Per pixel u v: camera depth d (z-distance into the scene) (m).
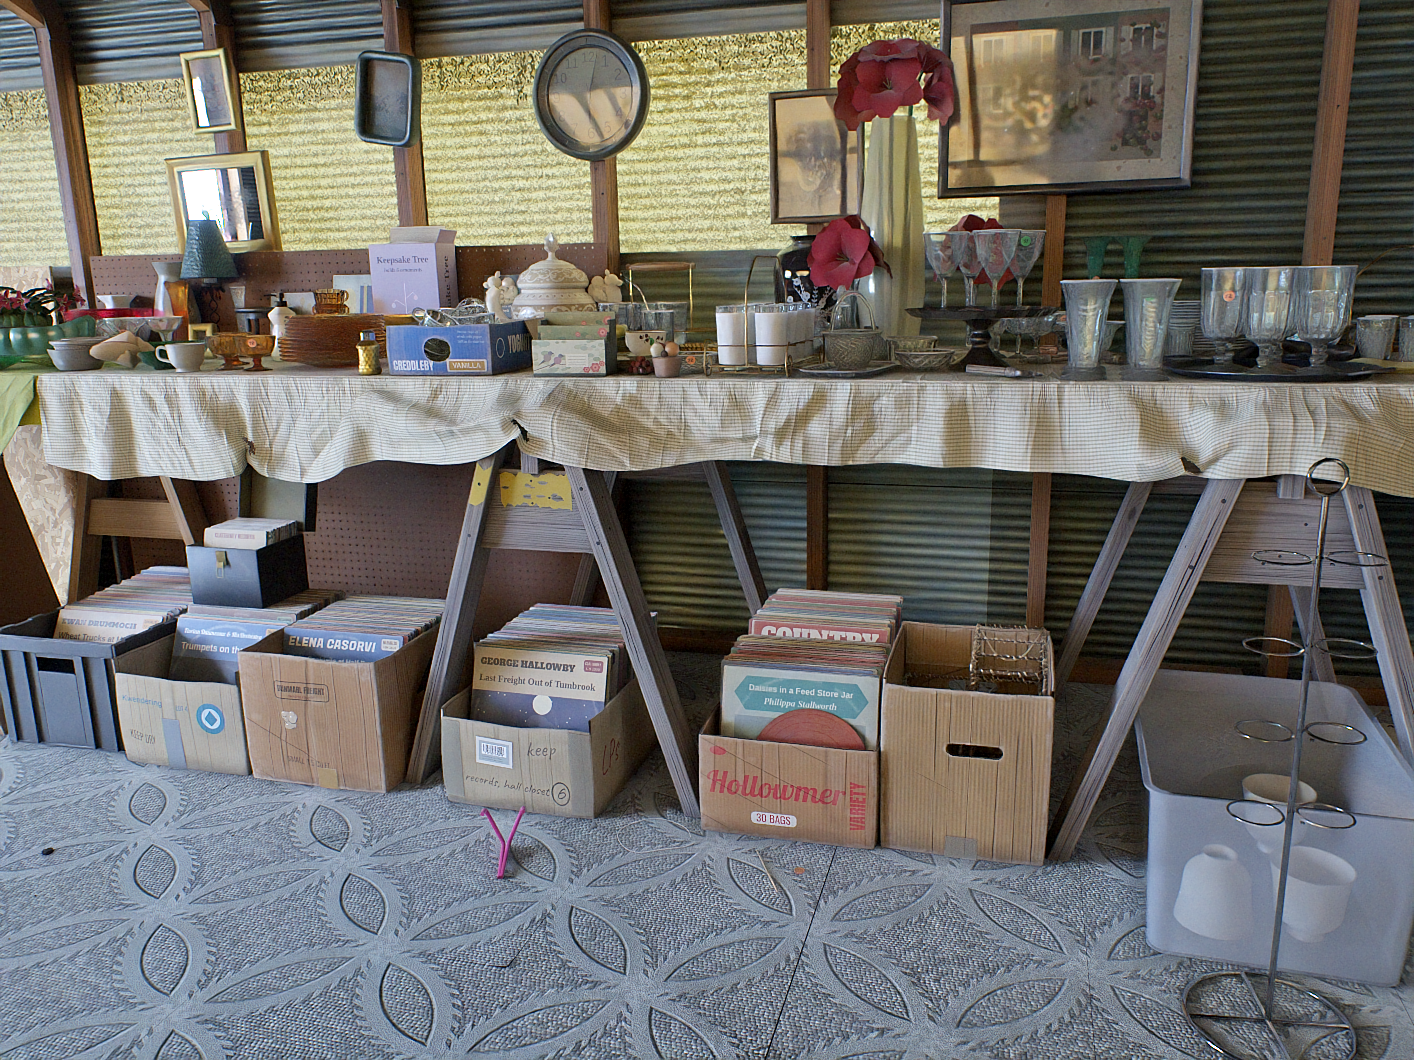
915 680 2.375
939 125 2.718
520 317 2.861
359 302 3.193
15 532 3.606
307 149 3.326
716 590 3.294
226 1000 1.710
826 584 3.172
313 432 2.406
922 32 2.787
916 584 3.118
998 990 1.701
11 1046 1.615
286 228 3.410
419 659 2.487
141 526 3.539
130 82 3.435
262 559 2.664
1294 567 1.867
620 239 3.128
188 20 3.327
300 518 2.870
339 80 3.249
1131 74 2.589
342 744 2.384
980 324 2.176
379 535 3.392
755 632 2.561
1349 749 2.527
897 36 2.806
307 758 2.417
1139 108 2.602
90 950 1.846
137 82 3.429
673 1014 1.659
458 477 3.271
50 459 2.611
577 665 2.341
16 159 3.623
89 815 2.318
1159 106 2.589
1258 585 2.875
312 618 2.608
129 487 3.611
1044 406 1.975
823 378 2.102
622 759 2.372
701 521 3.252
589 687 2.329
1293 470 1.796
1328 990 1.687
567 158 3.114
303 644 2.534
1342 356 2.193
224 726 2.468
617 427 2.164
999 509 3.010
